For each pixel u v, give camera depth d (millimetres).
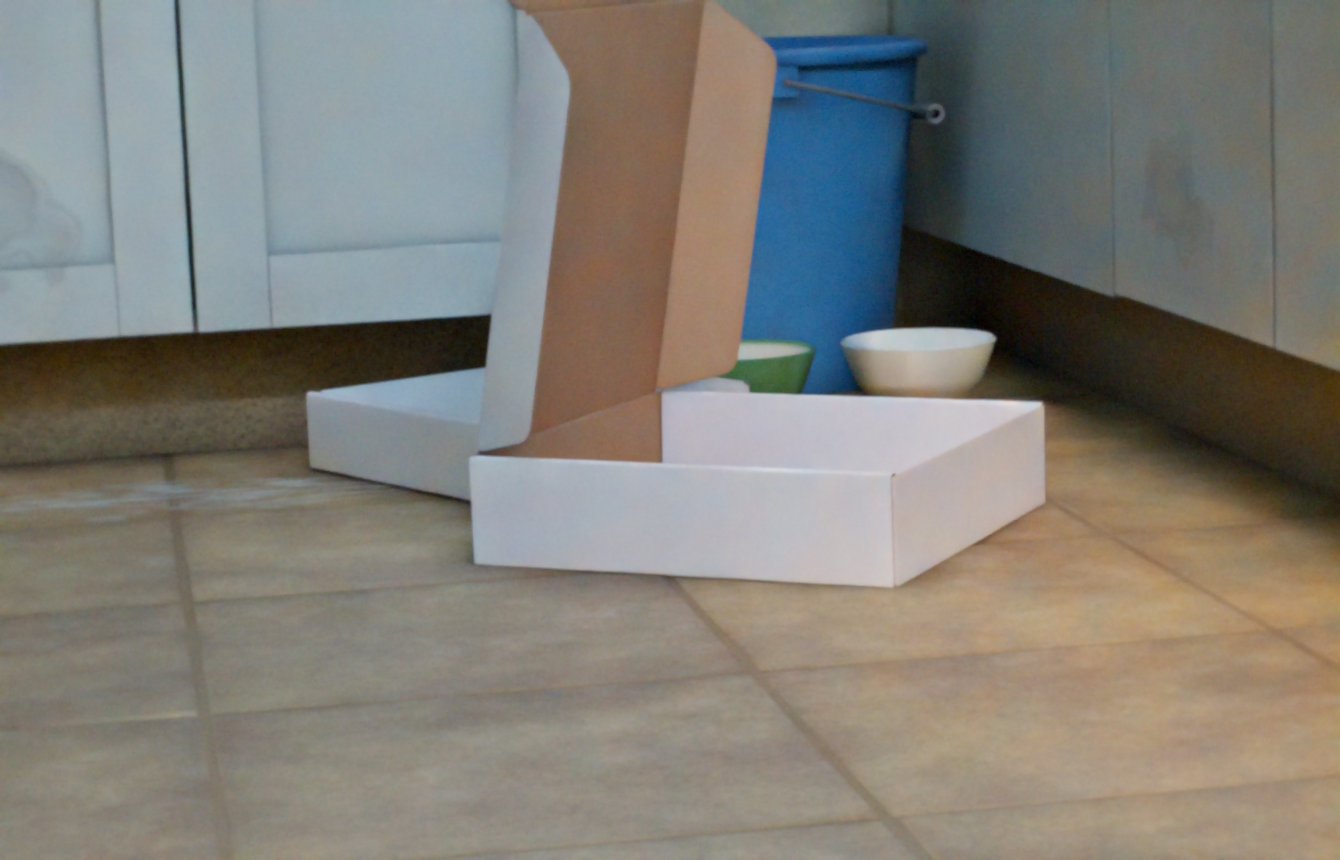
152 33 2100
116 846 1246
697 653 1543
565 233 1818
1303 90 1709
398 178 2153
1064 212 2158
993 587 1667
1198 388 2106
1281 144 1748
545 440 1849
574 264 1837
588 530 1743
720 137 1946
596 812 1271
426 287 2160
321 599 1702
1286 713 1383
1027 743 1351
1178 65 1907
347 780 1334
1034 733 1367
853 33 2599
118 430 2196
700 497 1711
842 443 1939
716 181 1952
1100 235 2082
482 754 1368
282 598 1709
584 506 1742
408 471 2020
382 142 2148
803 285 2330
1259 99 1776
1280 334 1770
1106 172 2061
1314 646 1505
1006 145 2286
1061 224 2167
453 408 2010
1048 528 1822
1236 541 1762
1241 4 1794
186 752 1388
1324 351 1706
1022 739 1358
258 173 2128
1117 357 2274
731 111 1942
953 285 2648
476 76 2152
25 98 2099
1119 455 2054
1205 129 1868
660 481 1719
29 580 1782
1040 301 2455
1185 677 1455
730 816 1258
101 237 2123
